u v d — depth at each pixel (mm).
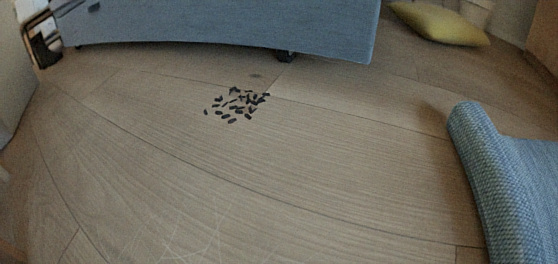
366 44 354
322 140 330
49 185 237
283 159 305
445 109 386
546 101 442
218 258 203
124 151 312
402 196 254
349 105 393
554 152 263
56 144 318
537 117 369
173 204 248
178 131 348
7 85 318
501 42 936
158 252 199
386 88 436
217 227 230
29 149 299
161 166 293
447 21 621
